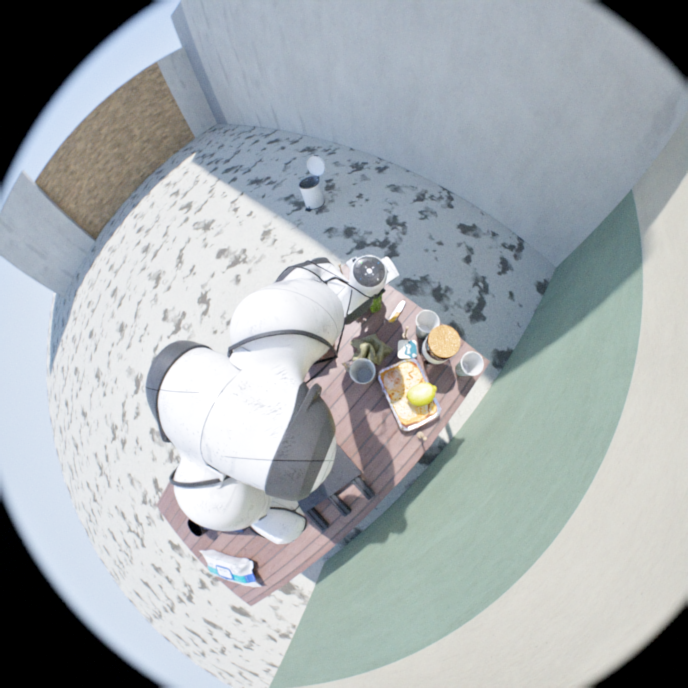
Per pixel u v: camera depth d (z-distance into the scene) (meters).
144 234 2.289
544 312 1.502
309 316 0.218
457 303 1.779
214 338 1.739
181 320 1.802
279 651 0.745
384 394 0.799
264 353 0.194
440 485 1.062
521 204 1.677
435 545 0.643
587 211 1.194
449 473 1.095
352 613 0.498
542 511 0.401
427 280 1.840
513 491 0.572
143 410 1.543
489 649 0.127
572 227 1.424
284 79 1.695
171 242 2.139
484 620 0.216
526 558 0.311
